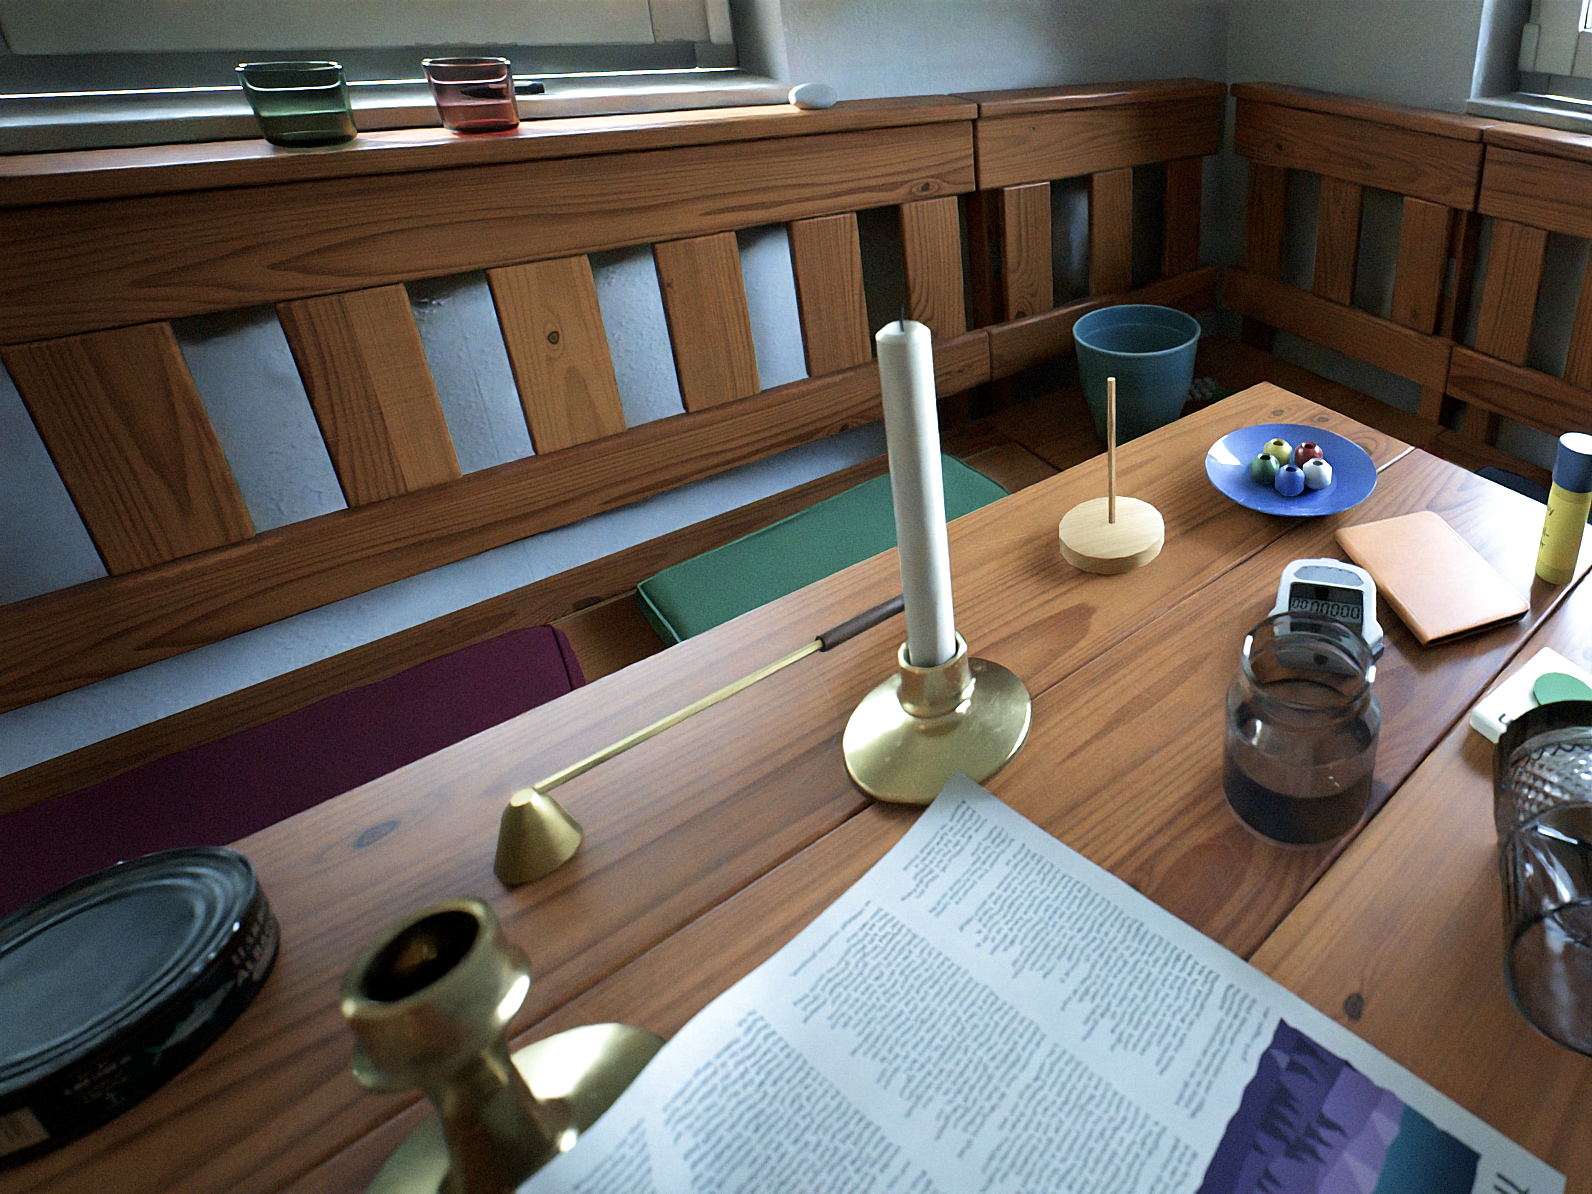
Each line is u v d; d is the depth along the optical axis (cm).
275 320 79.1
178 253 67.6
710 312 97.5
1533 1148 29.6
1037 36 129.5
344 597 79.9
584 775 40.5
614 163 86.9
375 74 90.0
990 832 38.8
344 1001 21.9
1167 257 149.7
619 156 87.1
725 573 91.5
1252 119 147.1
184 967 29.6
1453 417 145.3
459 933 24.5
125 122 68.9
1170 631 51.4
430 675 77.6
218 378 77.4
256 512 81.6
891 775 40.5
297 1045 30.2
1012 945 34.6
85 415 66.4
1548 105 127.6
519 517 88.3
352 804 38.5
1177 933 35.3
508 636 83.1
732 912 35.2
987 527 59.7
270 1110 28.6
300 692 78.8
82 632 68.6
